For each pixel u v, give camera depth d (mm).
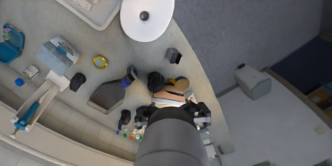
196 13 879
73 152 402
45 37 309
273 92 916
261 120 911
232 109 1259
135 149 741
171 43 302
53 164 361
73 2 240
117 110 540
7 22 265
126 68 375
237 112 1186
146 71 376
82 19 273
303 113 579
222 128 612
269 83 839
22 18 262
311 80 1044
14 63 383
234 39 971
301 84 1152
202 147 81
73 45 327
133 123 613
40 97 340
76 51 329
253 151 831
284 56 938
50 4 242
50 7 247
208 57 1167
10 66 395
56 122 461
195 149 74
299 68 978
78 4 240
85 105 535
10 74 390
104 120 616
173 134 88
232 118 1201
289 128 645
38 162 327
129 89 439
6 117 284
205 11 852
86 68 385
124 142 705
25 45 327
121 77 402
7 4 227
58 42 280
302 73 1014
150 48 320
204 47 1095
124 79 360
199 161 64
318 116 452
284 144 626
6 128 270
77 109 566
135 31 235
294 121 628
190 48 305
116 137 680
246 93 1198
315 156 369
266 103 940
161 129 100
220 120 550
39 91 366
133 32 235
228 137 708
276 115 799
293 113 661
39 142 330
